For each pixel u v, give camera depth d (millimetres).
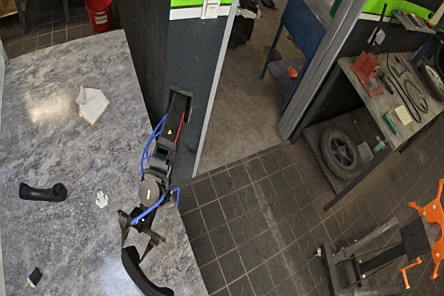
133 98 1165
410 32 1920
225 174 1968
